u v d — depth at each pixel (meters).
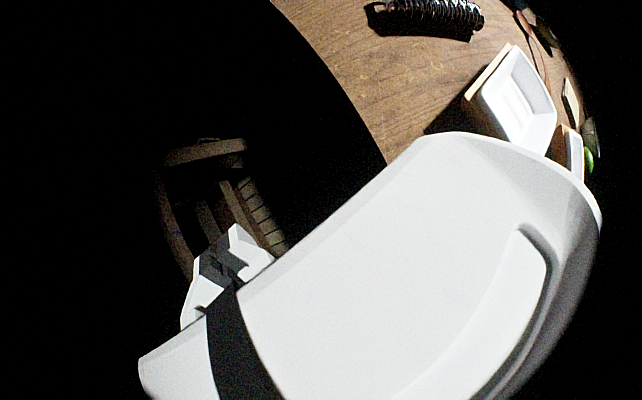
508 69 0.056
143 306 0.265
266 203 1.134
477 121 0.093
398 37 0.110
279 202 1.056
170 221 0.333
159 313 0.324
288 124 0.942
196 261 0.062
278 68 0.878
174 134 0.722
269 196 1.065
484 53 0.086
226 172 0.853
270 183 1.081
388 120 0.133
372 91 0.130
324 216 1.006
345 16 0.114
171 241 0.330
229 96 0.991
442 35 0.096
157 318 0.298
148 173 0.312
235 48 0.900
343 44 0.124
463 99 0.088
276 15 0.776
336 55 0.128
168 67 0.686
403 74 0.120
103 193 0.239
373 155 0.875
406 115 0.128
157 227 0.532
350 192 0.959
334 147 0.912
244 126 1.009
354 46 0.122
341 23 0.118
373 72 0.126
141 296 0.284
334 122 0.888
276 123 0.956
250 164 1.066
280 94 0.913
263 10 0.779
